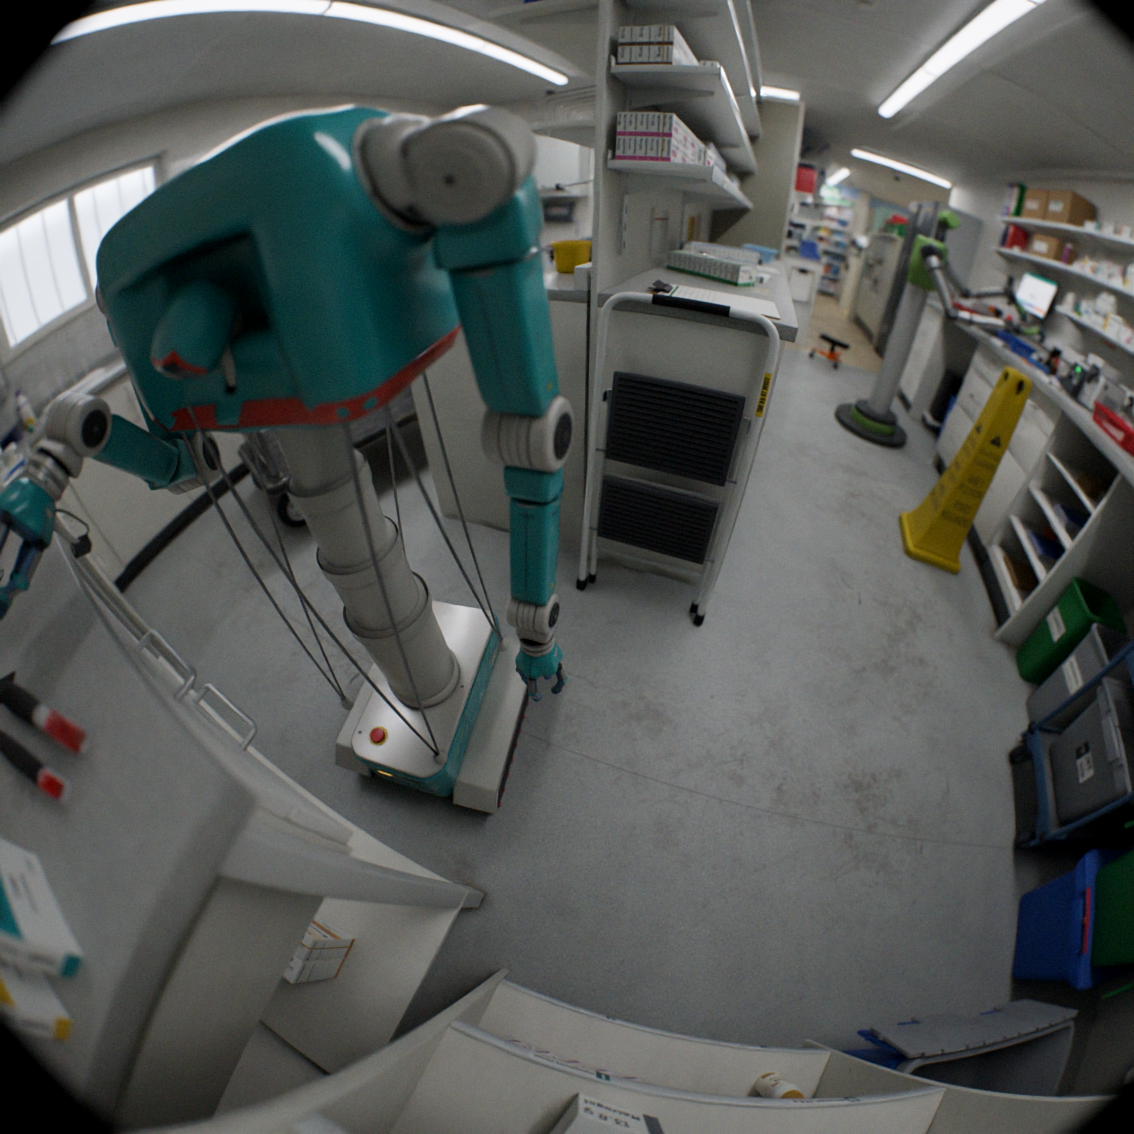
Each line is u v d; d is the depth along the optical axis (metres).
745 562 1.596
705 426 1.023
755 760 1.066
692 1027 0.586
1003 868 0.718
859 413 2.435
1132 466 0.643
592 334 1.021
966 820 0.857
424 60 1.405
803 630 1.375
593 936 0.755
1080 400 1.034
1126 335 0.766
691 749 1.094
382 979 0.517
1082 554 0.931
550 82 2.145
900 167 2.667
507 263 0.313
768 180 1.846
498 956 0.709
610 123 0.664
